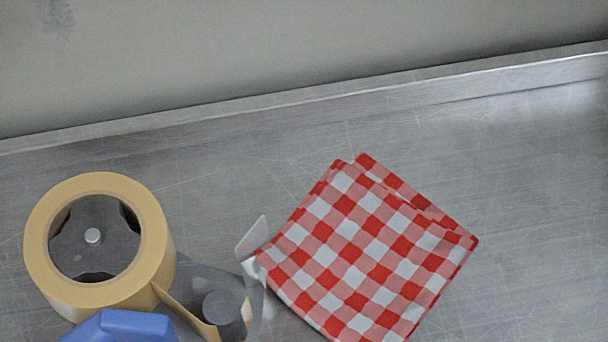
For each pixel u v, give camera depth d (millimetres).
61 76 878
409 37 907
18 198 942
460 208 915
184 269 904
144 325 828
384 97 931
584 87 955
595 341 860
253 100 921
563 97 952
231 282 897
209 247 913
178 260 908
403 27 893
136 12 822
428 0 865
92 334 839
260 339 878
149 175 943
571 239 897
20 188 945
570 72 940
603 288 878
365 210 913
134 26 836
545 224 904
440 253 888
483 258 895
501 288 884
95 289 847
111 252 861
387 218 909
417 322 873
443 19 891
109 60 870
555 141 935
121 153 945
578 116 943
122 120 921
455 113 951
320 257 899
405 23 888
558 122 942
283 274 880
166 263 868
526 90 956
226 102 922
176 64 890
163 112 922
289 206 924
